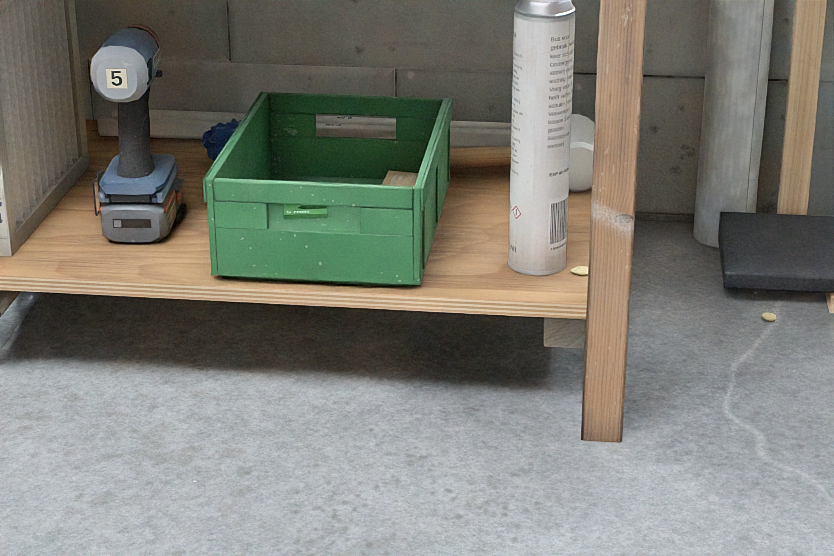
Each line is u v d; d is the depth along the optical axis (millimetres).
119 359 1920
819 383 1859
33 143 1916
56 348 1946
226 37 2265
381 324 2002
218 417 1794
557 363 1906
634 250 2204
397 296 1750
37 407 1816
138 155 1855
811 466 1695
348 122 2189
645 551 1556
